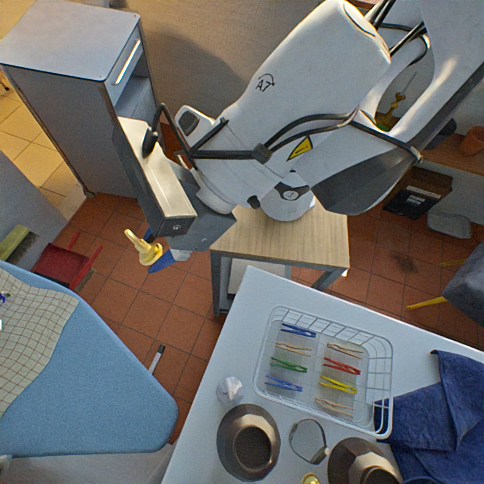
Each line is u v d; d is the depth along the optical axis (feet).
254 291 2.112
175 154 1.137
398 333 2.021
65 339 2.119
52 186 6.159
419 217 6.082
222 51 5.086
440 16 1.025
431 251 5.876
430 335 2.026
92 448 1.838
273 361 1.902
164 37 5.268
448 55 1.015
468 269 4.408
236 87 5.584
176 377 4.625
